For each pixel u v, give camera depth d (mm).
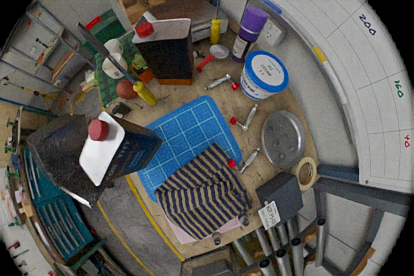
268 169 345
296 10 120
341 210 248
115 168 180
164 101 353
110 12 696
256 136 349
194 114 349
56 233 527
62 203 869
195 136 347
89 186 793
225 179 342
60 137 716
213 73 356
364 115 103
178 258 1218
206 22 284
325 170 294
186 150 346
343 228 218
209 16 268
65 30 494
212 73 356
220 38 362
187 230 319
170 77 308
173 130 348
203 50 360
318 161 344
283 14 159
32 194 433
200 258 1056
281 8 149
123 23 324
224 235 338
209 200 321
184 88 355
